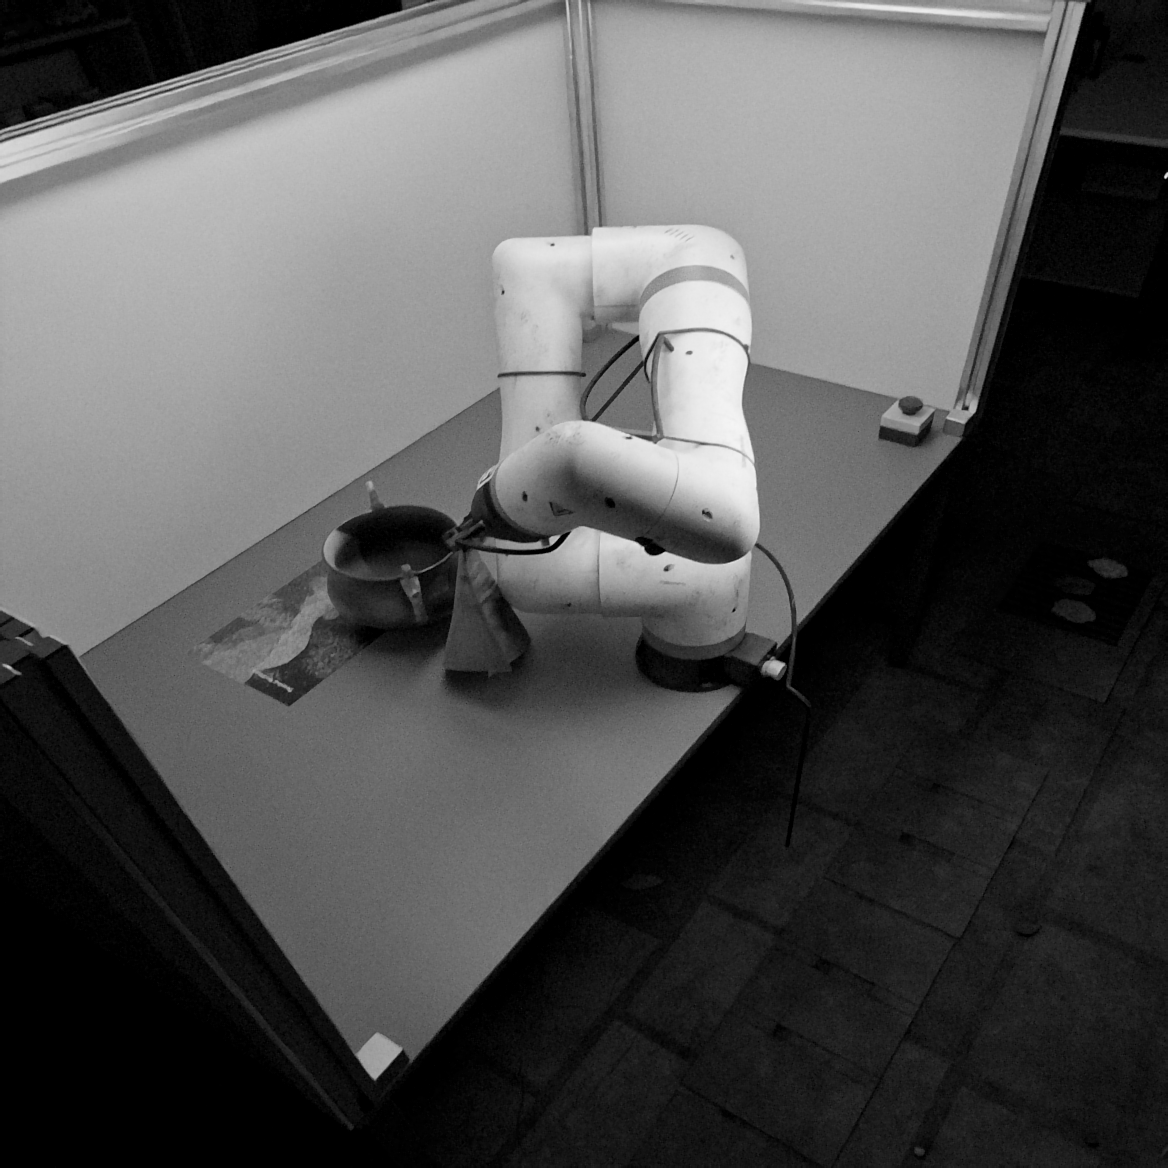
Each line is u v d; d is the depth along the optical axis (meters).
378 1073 0.984
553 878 1.178
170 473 1.494
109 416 1.376
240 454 1.583
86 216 1.238
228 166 1.361
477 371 1.963
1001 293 1.649
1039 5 1.357
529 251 1.207
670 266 1.163
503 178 1.794
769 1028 1.742
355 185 1.542
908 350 1.854
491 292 1.897
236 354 1.498
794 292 1.902
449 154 1.668
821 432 1.860
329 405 1.690
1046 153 1.476
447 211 1.719
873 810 2.070
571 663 1.442
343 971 1.103
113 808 0.551
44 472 1.335
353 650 1.483
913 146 1.607
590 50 1.779
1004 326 1.717
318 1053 0.877
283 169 1.430
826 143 1.679
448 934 1.130
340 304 1.617
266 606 1.567
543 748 1.326
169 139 1.280
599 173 1.941
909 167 1.632
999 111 1.506
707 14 1.643
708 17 1.645
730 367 1.082
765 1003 1.775
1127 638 2.402
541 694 1.399
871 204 1.707
